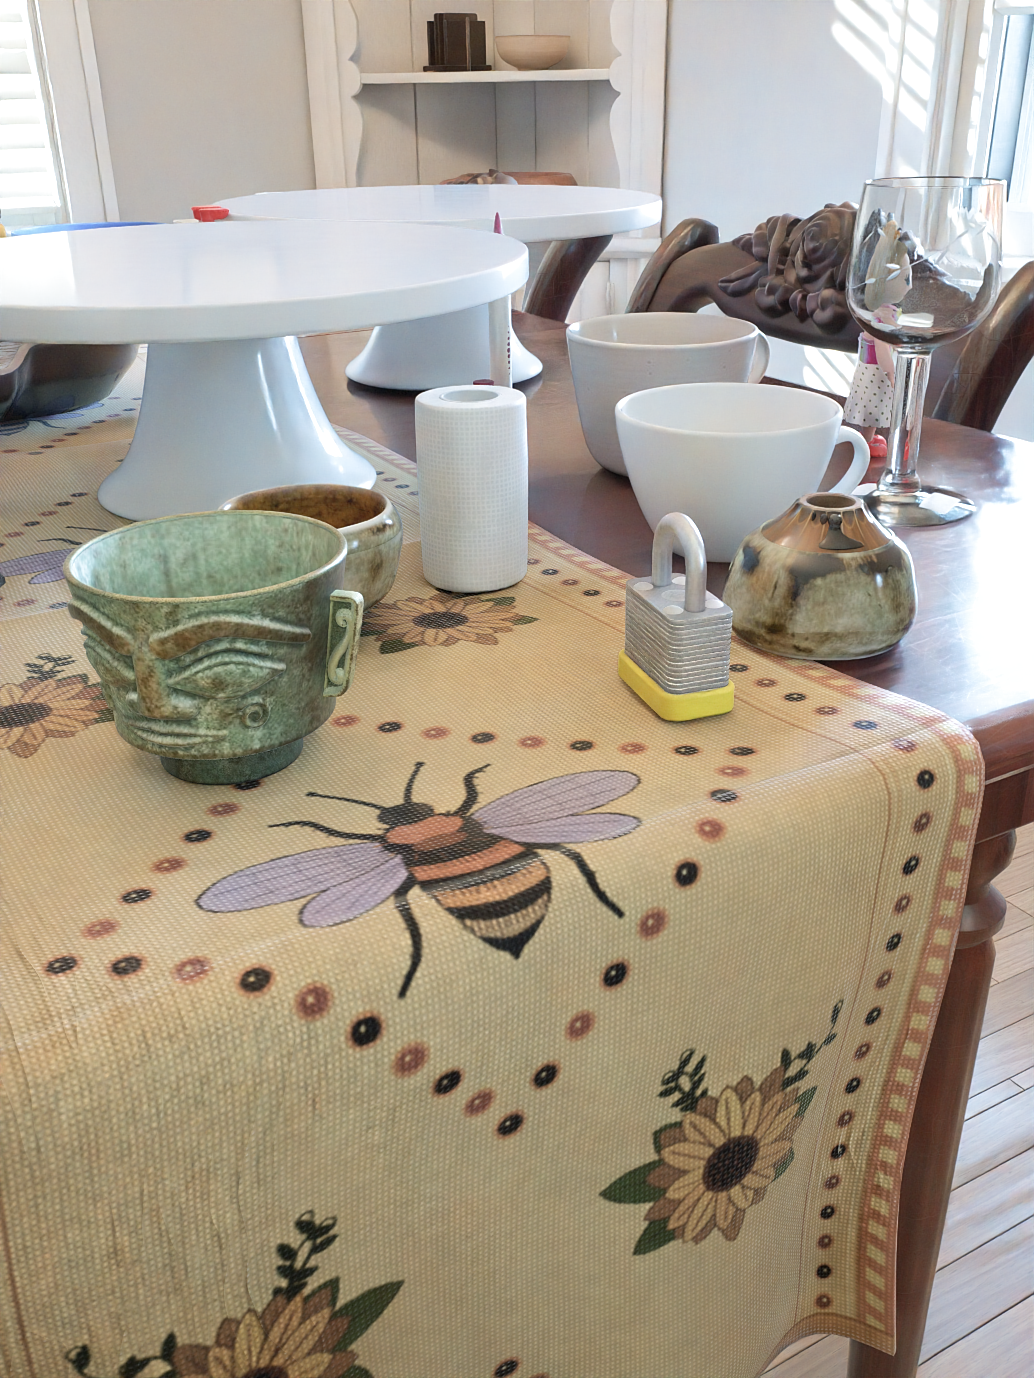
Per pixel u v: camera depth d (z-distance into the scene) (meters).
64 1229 0.292
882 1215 0.466
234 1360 0.330
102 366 0.804
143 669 0.354
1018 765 0.424
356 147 2.890
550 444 0.749
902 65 2.112
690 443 0.521
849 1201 0.469
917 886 0.415
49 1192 0.285
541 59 2.740
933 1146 0.720
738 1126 0.404
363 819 0.369
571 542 0.590
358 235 0.682
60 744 0.415
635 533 0.600
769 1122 0.411
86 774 0.396
